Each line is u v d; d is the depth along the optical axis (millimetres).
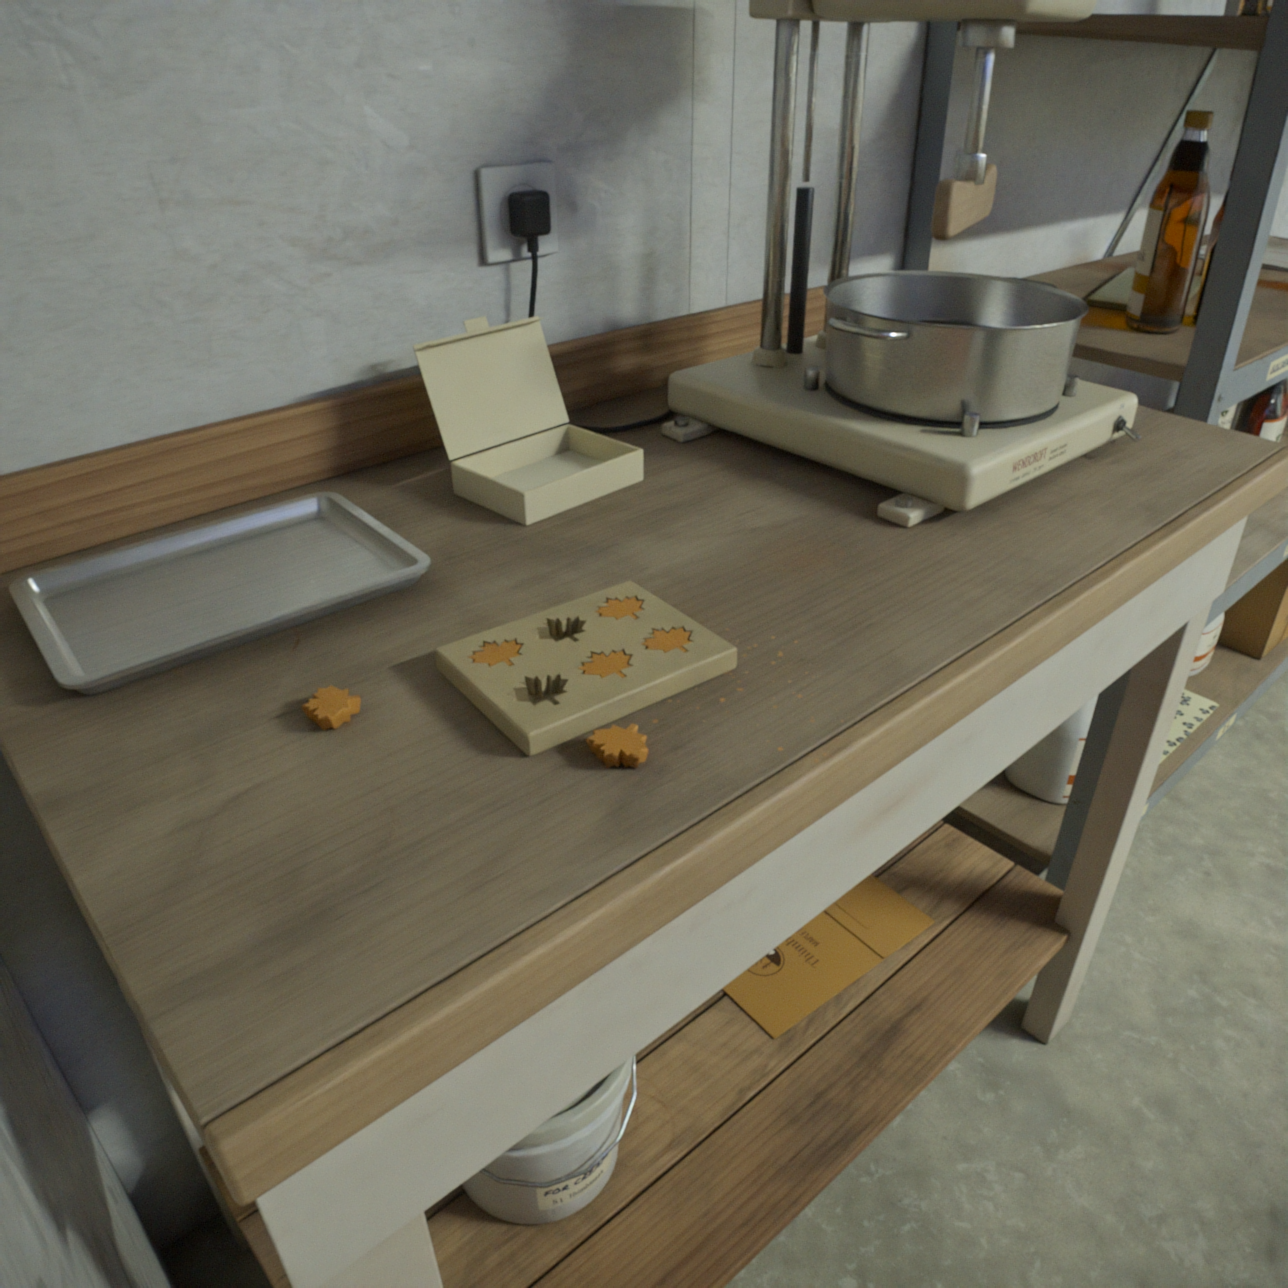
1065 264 1650
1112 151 1614
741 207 1113
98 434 758
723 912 576
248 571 721
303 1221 432
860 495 844
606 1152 920
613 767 531
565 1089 537
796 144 1131
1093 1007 1435
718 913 572
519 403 882
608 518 805
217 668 616
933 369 812
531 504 789
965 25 763
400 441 917
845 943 1266
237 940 427
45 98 647
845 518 803
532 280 939
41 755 540
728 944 596
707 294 1131
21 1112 458
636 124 976
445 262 899
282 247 796
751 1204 977
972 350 796
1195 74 1709
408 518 809
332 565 728
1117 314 1339
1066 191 1564
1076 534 777
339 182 806
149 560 733
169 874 462
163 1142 1077
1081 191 1595
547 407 902
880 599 687
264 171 763
